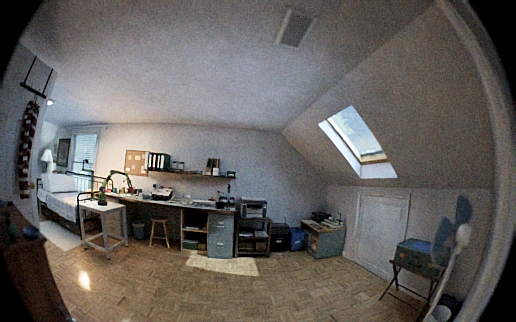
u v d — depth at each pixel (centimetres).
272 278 179.4
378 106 109.7
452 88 39.4
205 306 116.0
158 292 117.7
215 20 73.2
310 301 129.5
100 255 135.3
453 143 58.3
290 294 144.8
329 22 66.0
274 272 194.7
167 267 170.2
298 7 60.4
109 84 123.4
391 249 143.5
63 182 173.8
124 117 233.7
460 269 38.9
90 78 99.7
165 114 235.0
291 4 59.1
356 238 214.6
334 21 64.1
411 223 122.2
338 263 209.7
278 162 308.9
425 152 90.8
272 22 74.6
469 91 26.5
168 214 271.9
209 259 216.5
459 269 40.2
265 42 93.3
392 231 149.4
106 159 253.8
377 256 163.8
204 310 110.1
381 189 179.6
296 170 313.7
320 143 232.6
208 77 140.0
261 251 245.2
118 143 260.7
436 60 39.7
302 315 109.3
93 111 184.1
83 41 50.3
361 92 114.7
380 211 177.0
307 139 253.9
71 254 98.8
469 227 23.1
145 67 111.7
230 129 298.5
